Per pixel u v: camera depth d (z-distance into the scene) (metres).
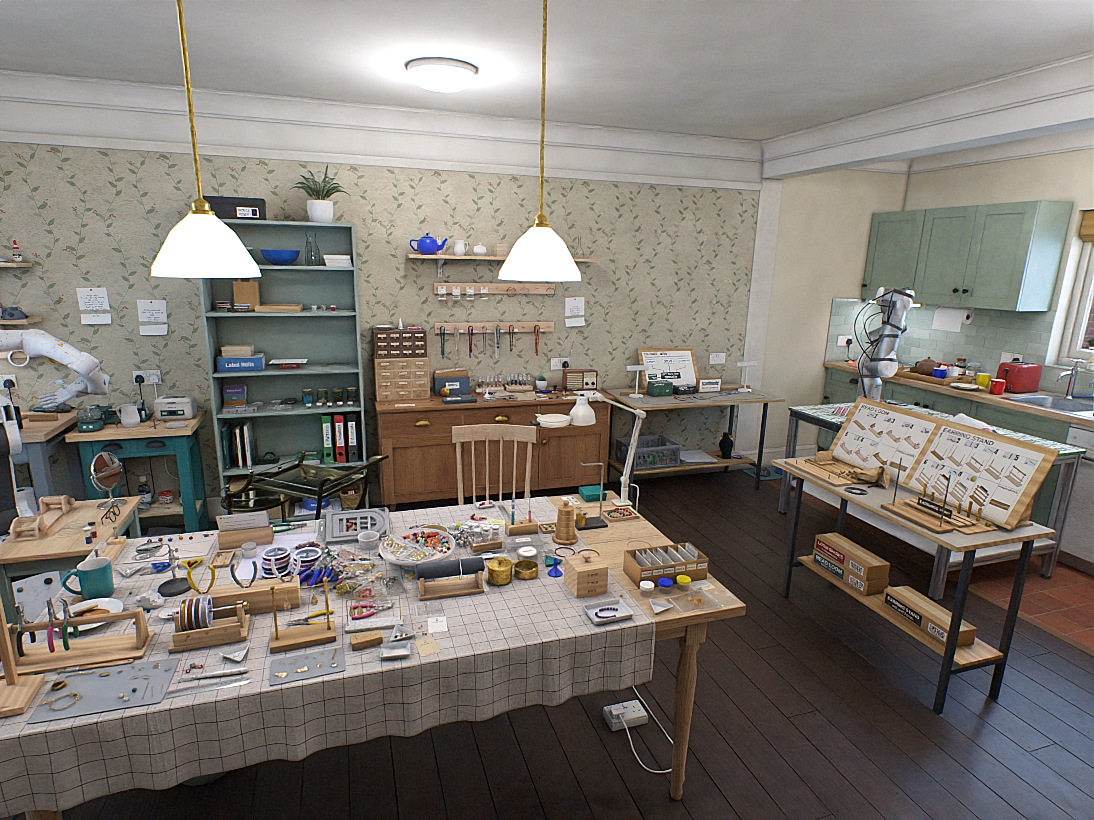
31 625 1.448
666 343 4.781
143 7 2.284
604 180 4.326
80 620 1.476
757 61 2.745
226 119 3.552
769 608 3.148
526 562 1.961
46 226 3.407
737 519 4.230
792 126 4.019
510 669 1.585
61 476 3.713
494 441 4.071
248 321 3.810
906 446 2.783
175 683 1.408
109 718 1.299
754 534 4.001
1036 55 2.593
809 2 2.118
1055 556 3.471
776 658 2.746
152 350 3.707
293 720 1.416
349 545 2.097
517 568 1.951
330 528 2.132
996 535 2.264
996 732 2.336
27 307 3.466
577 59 2.771
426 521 2.300
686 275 4.698
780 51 2.610
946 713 2.430
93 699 1.349
